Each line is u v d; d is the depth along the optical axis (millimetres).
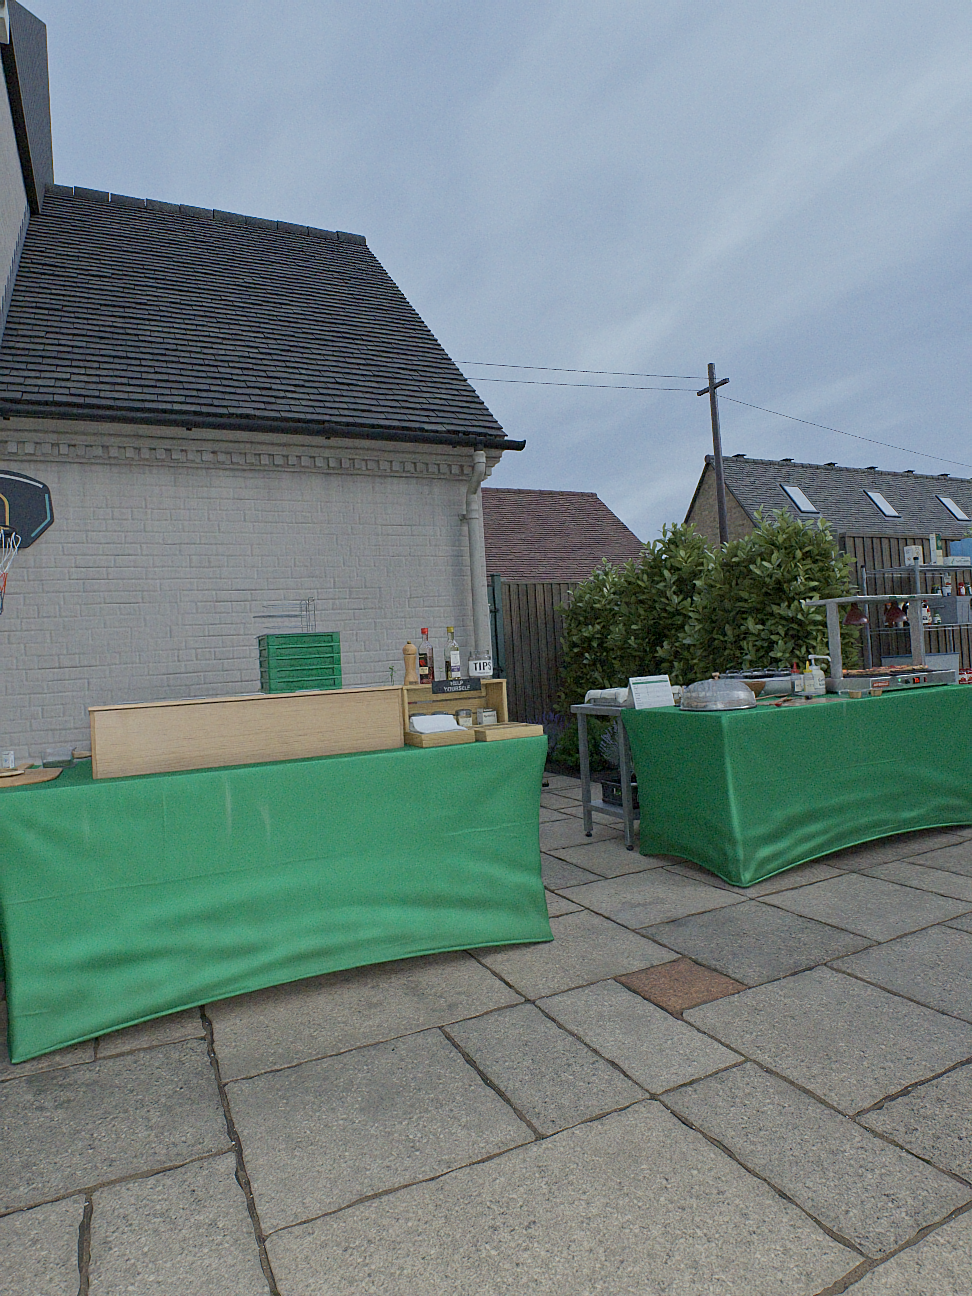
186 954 2249
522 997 2315
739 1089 1751
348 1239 1348
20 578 4474
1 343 4709
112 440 4631
